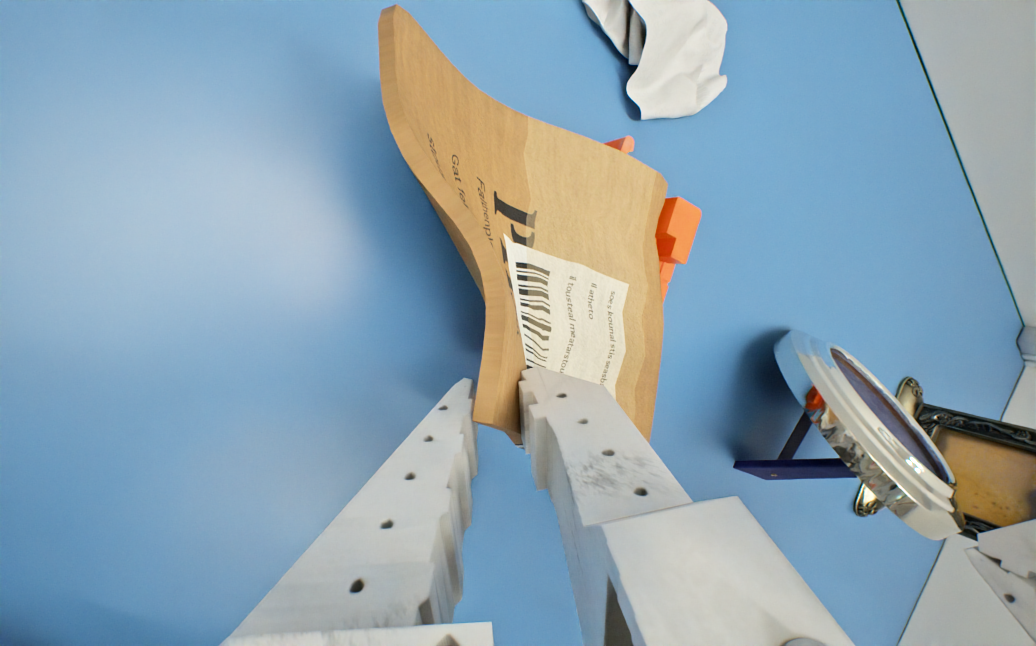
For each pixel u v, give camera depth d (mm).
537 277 150
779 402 286
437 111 122
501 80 180
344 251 163
